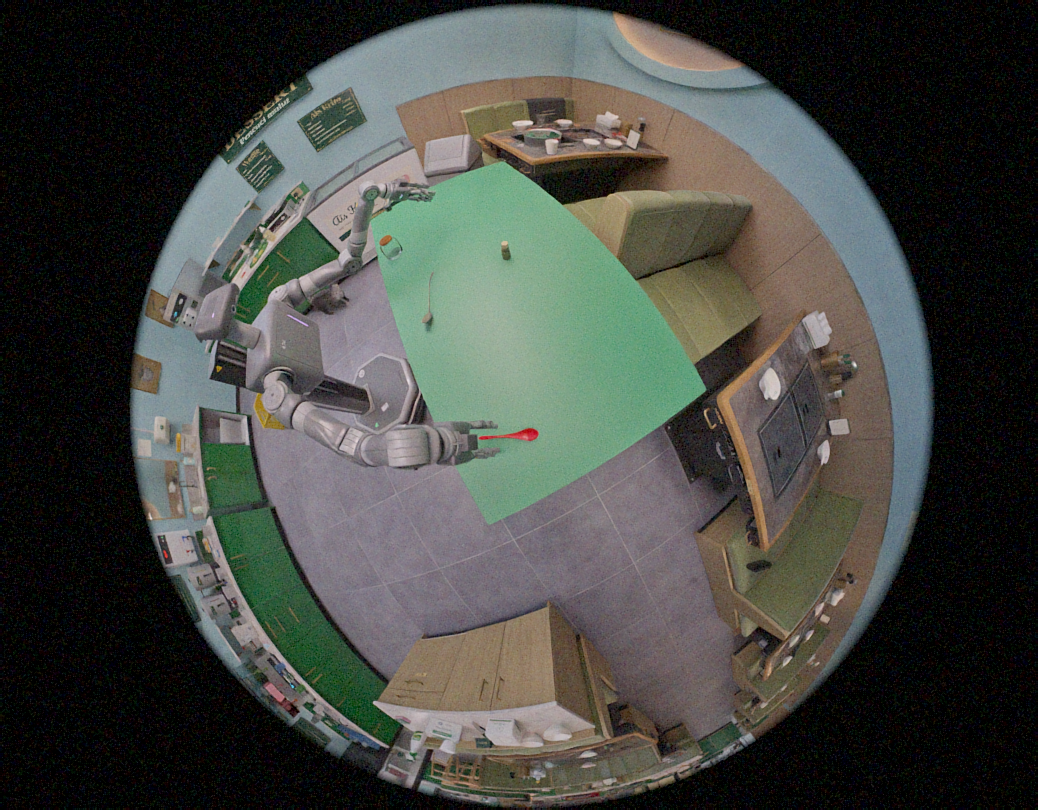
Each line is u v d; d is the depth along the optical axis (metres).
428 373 0.696
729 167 0.587
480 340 0.708
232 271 0.643
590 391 0.680
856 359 0.404
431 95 0.578
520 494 0.641
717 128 0.396
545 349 0.700
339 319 1.523
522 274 0.742
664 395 0.675
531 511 1.302
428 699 0.450
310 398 0.695
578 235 0.770
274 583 0.765
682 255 0.975
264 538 0.943
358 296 1.549
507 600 1.210
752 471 0.587
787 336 0.663
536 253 0.756
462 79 0.509
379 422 1.129
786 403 0.620
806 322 0.651
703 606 1.130
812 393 0.622
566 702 0.430
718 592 1.031
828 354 0.578
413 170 0.997
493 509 0.636
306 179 0.673
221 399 1.123
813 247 0.417
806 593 0.369
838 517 0.502
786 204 0.411
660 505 1.287
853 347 0.407
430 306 0.731
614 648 1.110
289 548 1.203
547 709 0.374
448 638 1.025
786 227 0.517
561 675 0.596
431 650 0.902
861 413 0.420
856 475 0.455
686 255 0.990
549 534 1.279
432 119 0.840
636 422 0.665
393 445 0.298
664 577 1.204
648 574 1.214
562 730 0.298
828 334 0.547
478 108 0.848
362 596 1.186
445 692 0.515
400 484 1.331
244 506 0.964
